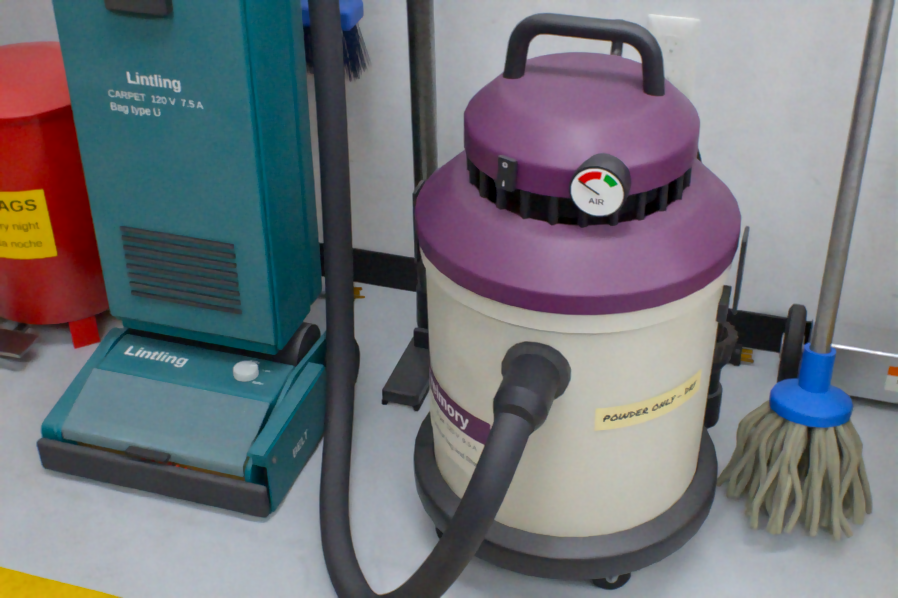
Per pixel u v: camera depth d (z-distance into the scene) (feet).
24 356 6.240
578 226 4.046
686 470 4.731
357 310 6.535
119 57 4.808
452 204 4.258
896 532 5.150
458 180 4.336
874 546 5.086
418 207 4.422
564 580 4.956
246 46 4.625
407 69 5.973
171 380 5.468
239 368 5.461
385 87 6.064
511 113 4.047
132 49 4.770
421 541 5.144
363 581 4.808
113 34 4.760
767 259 5.932
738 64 5.458
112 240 5.315
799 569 4.987
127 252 5.325
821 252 5.825
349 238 5.317
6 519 5.283
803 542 5.110
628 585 4.929
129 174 5.097
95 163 5.121
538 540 4.615
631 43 4.017
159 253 5.254
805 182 5.661
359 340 6.314
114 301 5.501
